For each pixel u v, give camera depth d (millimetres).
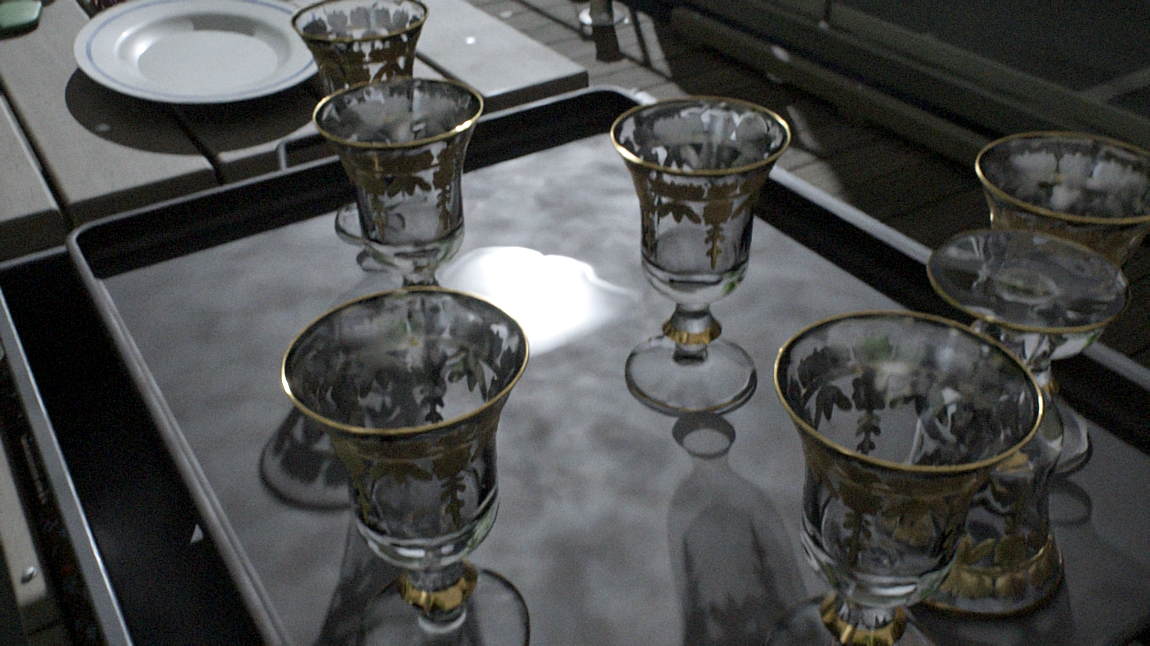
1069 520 470
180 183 882
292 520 481
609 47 3173
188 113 980
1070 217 417
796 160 2538
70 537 489
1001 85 2811
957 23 3266
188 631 571
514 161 771
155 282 649
